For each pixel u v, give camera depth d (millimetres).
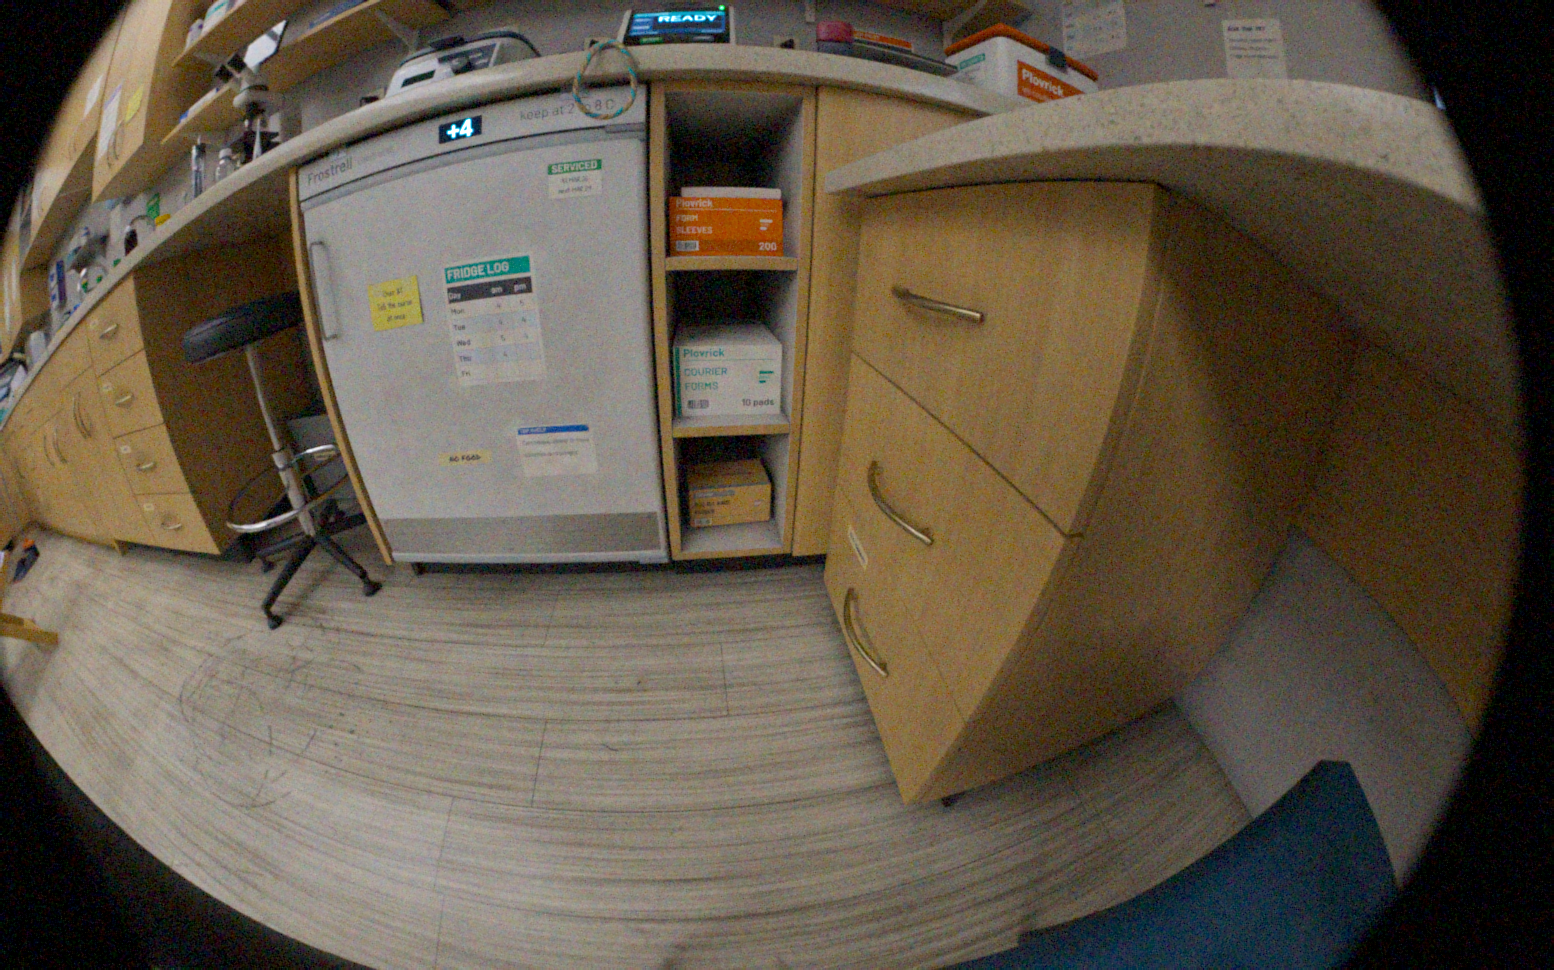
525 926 322
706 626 809
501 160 477
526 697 639
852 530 667
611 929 342
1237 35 207
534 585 878
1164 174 128
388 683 605
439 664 667
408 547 742
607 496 744
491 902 339
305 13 466
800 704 662
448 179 473
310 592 752
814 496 795
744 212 608
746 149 883
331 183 423
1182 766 436
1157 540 268
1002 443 312
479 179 483
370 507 700
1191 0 246
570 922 341
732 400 747
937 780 416
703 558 921
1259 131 56
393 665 642
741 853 449
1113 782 459
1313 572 312
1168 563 289
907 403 471
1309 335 198
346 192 437
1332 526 276
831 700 668
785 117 610
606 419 680
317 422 969
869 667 598
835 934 347
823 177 548
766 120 633
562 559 794
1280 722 310
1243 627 435
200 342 419
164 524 589
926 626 436
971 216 313
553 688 662
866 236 537
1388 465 179
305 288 489
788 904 386
